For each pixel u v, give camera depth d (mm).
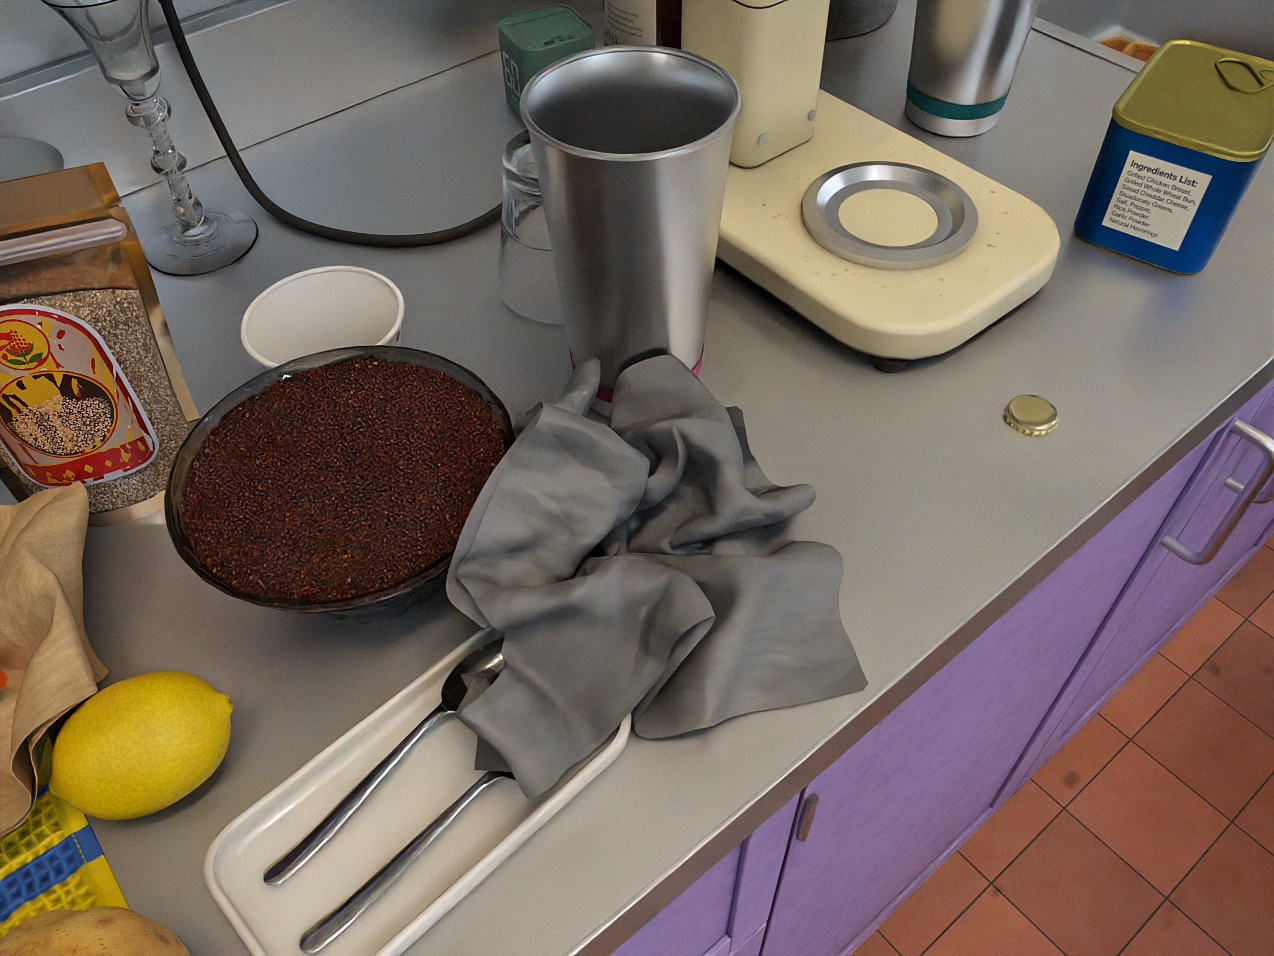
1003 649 654
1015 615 614
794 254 590
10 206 402
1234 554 1308
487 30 812
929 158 652
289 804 409
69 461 472
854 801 634
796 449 536
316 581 409
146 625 472
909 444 537
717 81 459
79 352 442
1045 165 705
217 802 415
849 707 438
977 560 487
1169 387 560
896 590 476
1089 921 1231
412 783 415
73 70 639
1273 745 1375
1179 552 778
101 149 675
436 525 425
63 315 431
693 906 523
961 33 668
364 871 392
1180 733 1390
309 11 710
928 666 467
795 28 592
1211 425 570
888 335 551
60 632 399
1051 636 747
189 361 591
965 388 563
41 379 442
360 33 745
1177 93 602
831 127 679
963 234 587
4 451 476
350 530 421
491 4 800
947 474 522
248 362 589
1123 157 597
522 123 755
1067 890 1256
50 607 410
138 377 470
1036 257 584
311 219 681
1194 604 1349
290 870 390
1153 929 1223
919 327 548
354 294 564
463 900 388
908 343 553
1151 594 947
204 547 422
